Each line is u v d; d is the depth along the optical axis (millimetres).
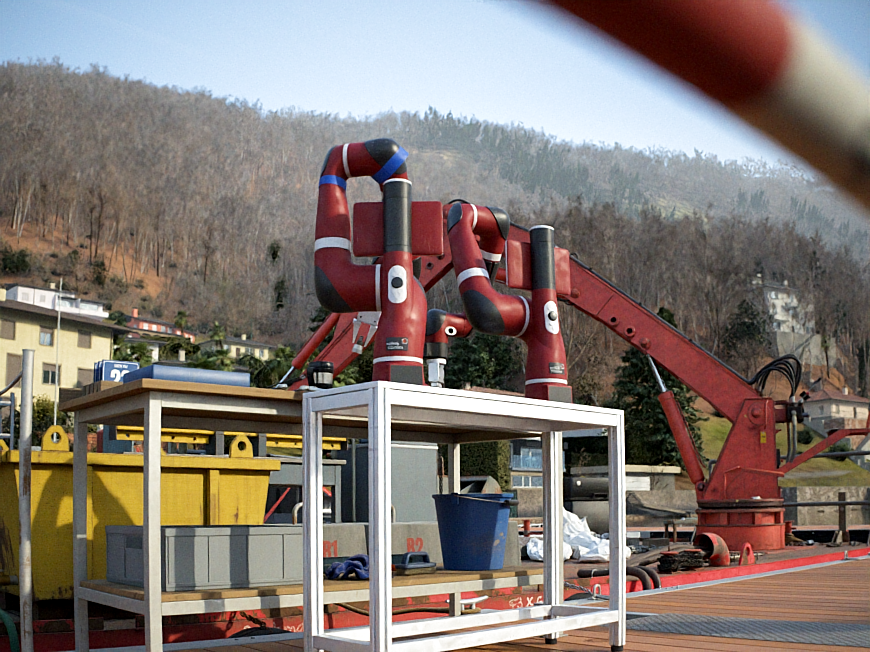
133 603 2318
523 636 2563
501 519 3233
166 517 3814
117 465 3632
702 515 8809
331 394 2378
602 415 2869
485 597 4019
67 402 2640
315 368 3162
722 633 3154
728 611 3848
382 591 2214
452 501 3196
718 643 2960
